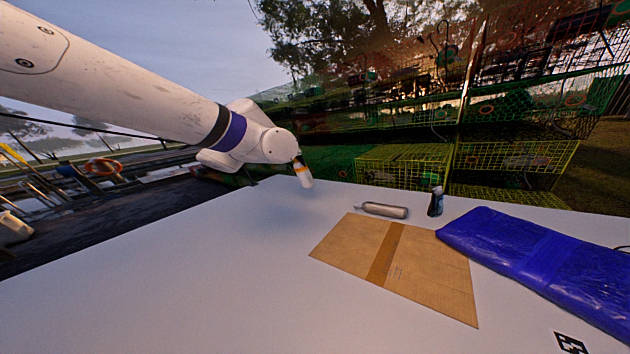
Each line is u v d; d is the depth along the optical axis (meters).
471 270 0.427
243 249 0.609
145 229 0.843
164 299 0.455
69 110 0.165
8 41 0.122
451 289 0.385
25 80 0.134
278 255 0.559
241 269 0.522
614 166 2.343
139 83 0.177
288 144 0.352
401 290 0.397
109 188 4.407
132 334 0.381
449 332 0.315
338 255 0.523
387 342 0.313
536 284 0.348
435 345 0.301
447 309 0.349
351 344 0.316
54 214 3.314
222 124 0.247
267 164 2.104
